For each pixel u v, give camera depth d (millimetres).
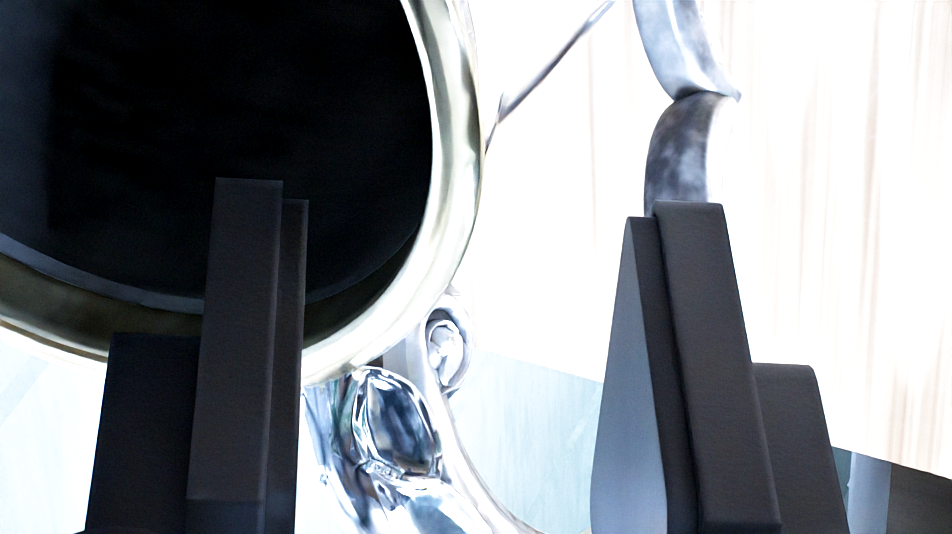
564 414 1055
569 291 405
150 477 186
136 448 188
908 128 358
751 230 382
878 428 397
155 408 192
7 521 648
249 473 174
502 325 417
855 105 359
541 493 1057
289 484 176
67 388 660
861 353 388
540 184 393
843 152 365
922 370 385
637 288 198
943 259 370
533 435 1024
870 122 360
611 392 211
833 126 363
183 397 193
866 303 381
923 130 357
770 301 389
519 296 411
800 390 200
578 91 378
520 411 1002
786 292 387
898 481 1770
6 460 640
